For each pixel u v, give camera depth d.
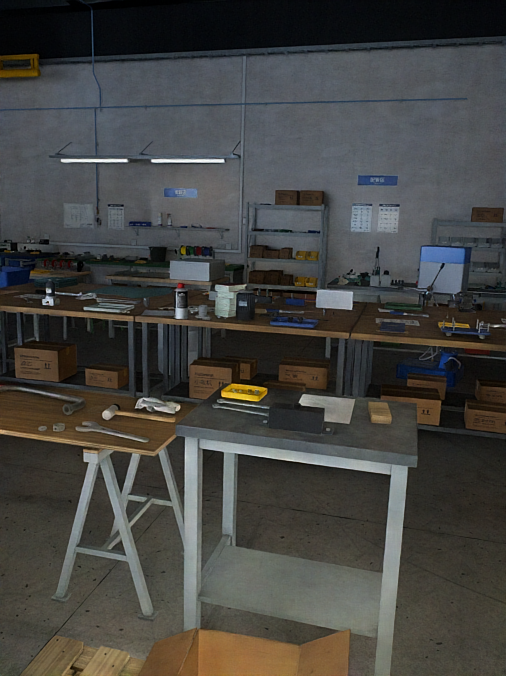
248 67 8.846
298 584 2.221
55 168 10.035
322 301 4.705
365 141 8.592
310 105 8.706
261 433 1.924
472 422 3.918
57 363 4.718
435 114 8.271
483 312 4.711
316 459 1.905
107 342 7.132
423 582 2.552
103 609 2.319
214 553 2.410
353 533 2.935
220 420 2.036
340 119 8.629
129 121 9.516
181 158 8.896
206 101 9.115
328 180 8.840
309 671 1.570
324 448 1.853
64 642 1.969
